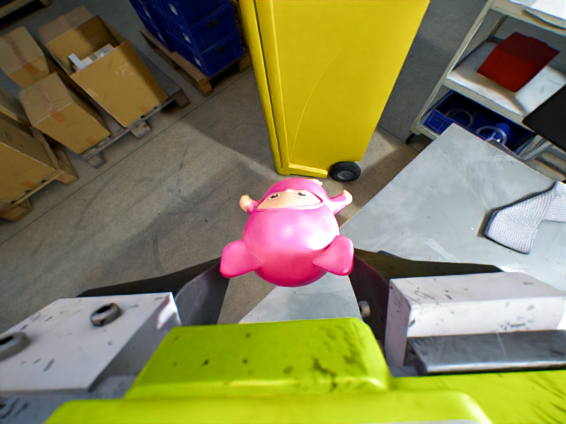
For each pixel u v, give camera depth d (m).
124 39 1.405
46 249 1.519
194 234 1.442
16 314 1.371
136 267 1.401
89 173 1.728
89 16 1.542
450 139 0.530
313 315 0.422
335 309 0.422
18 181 1.473
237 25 1.751
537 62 0.924
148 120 1.873
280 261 0.102
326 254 0.100
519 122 0.970
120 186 1.649
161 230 1.478
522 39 0.980
